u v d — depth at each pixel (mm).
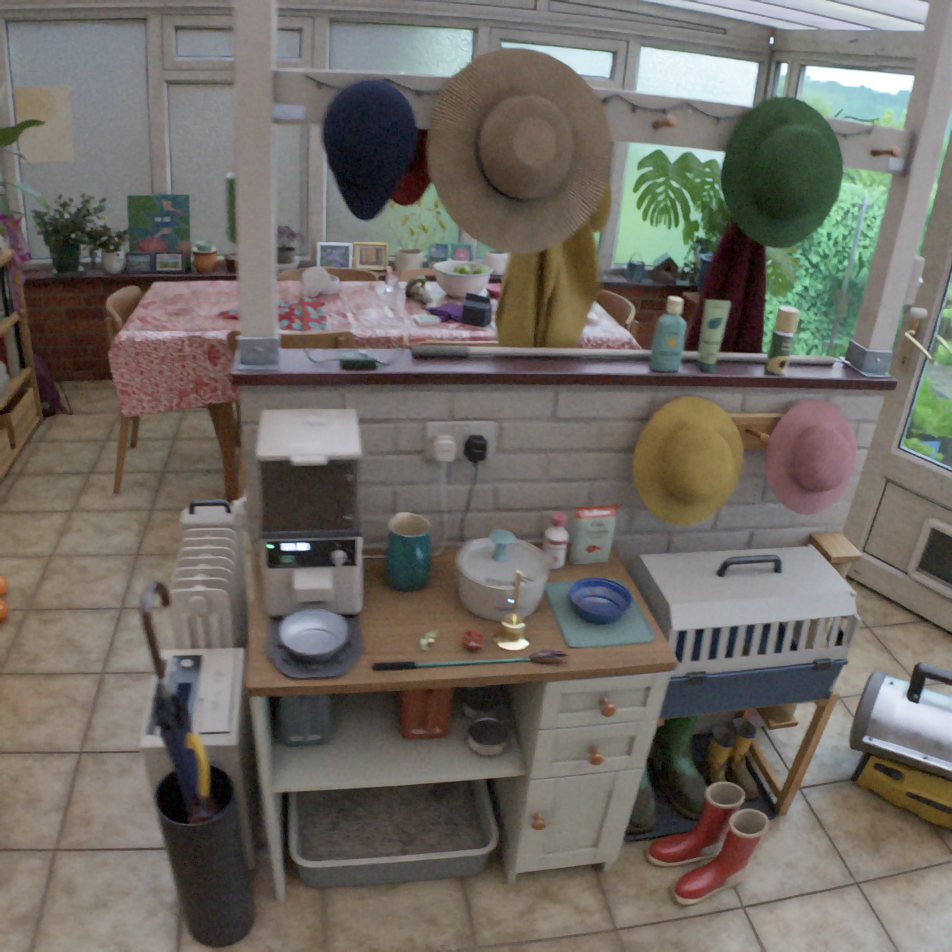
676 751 2135
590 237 1726
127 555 2975
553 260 1738
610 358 1803
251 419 1654
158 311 3180
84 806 1957
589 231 1721
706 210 4353
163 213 4161
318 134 4140
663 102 1516
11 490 3312
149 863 1833
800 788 2185
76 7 3592
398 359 1704
